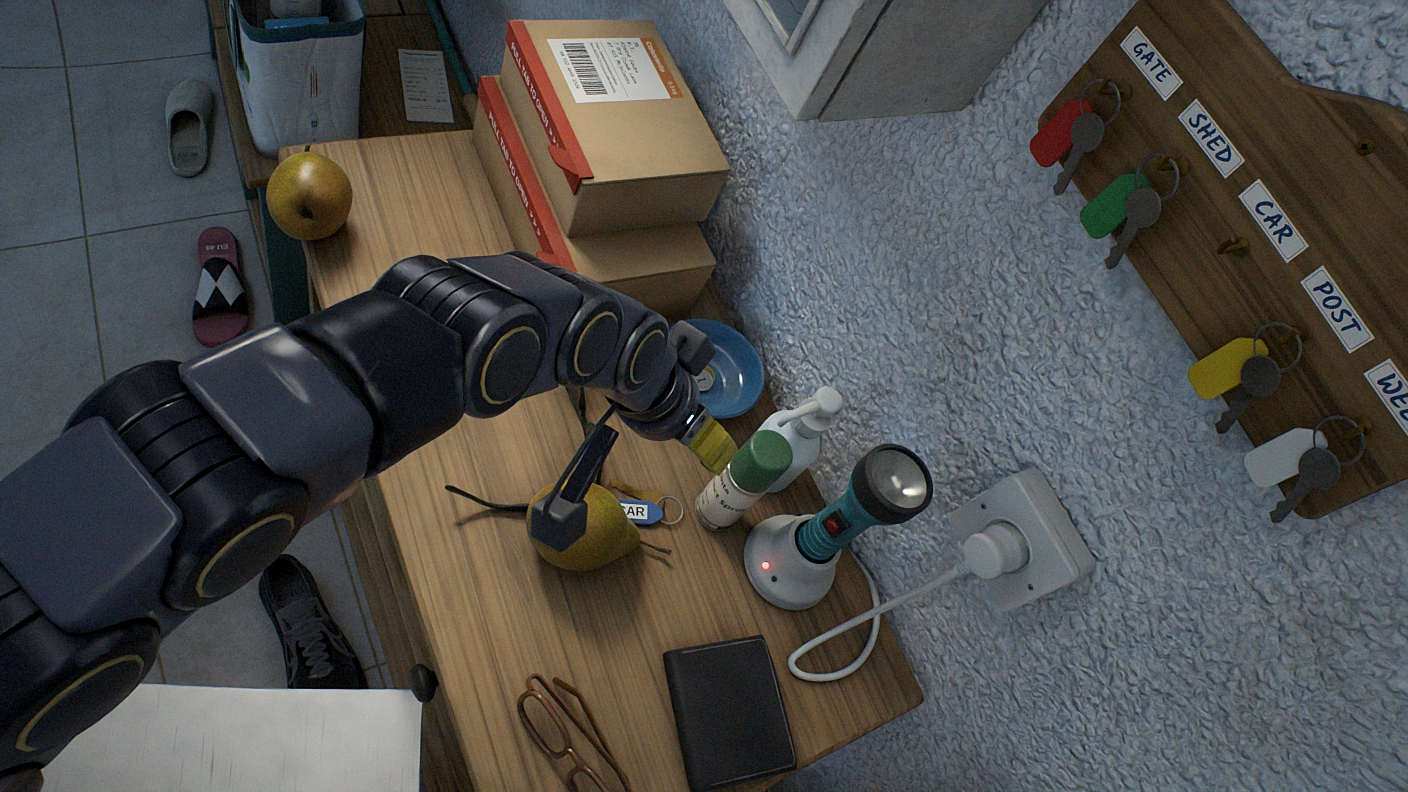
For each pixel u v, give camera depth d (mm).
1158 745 586
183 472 215
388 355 264
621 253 803
